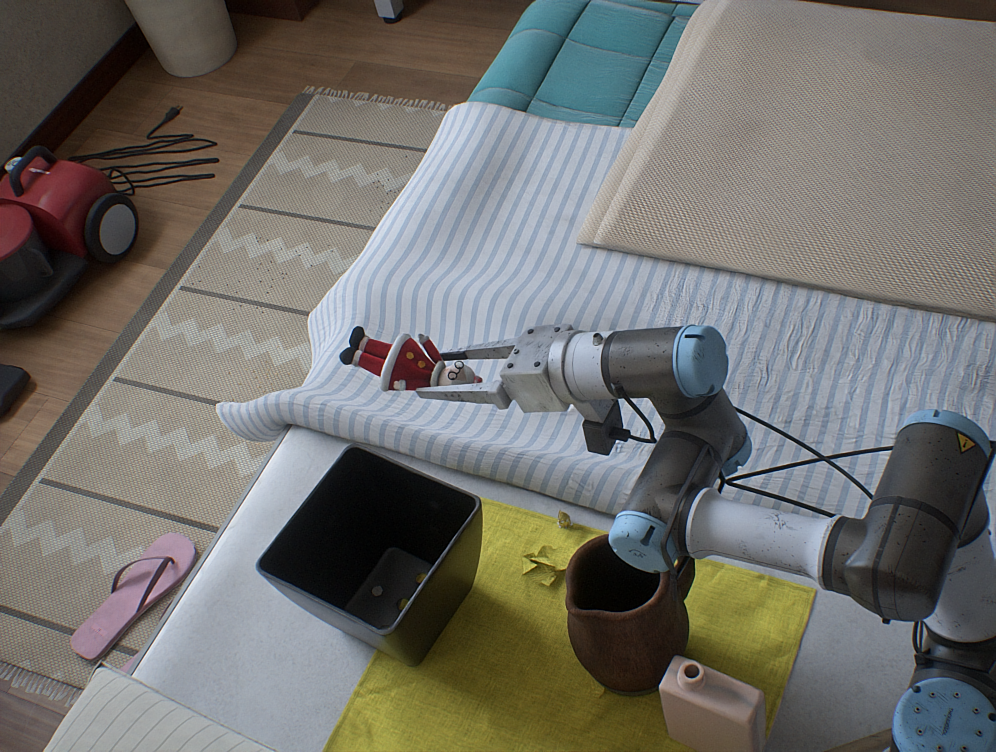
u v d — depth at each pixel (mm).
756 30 2007
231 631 1536
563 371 1161
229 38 3241
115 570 2288
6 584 2307
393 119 2989
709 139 1880
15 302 2689
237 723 1459
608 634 1290
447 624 1496
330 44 3236
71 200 2692
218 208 2885
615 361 1127
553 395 1180
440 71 3088
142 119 3161
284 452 1701
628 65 2077
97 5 3173
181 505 2358
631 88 2041
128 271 2807
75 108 3163
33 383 2633
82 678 2155
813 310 1677
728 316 1693
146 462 2438
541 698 1417
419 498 1475
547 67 2094
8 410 2589
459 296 1748
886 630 1403
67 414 2553
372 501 1533
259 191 2900
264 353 2572
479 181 1918
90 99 3203
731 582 1471
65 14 3083
